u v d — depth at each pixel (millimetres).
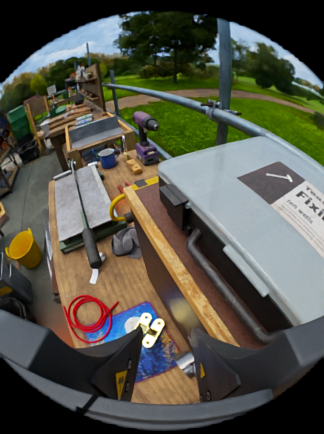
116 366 59
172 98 823
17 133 3614
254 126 504
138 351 104
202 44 19486
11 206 2187
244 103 15301
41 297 1305
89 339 402
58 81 44721
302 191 205
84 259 582
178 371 347
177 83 26253
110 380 50
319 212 178
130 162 911
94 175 769
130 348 84
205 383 69
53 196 822
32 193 2335
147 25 13789
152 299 488
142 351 385
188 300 196
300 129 10961
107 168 930
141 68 29630
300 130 10736
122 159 989
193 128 9577
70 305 469
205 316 168
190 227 232
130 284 521
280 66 27036
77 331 419
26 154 2981
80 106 2250
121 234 621
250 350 56
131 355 85
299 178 224
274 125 10777
